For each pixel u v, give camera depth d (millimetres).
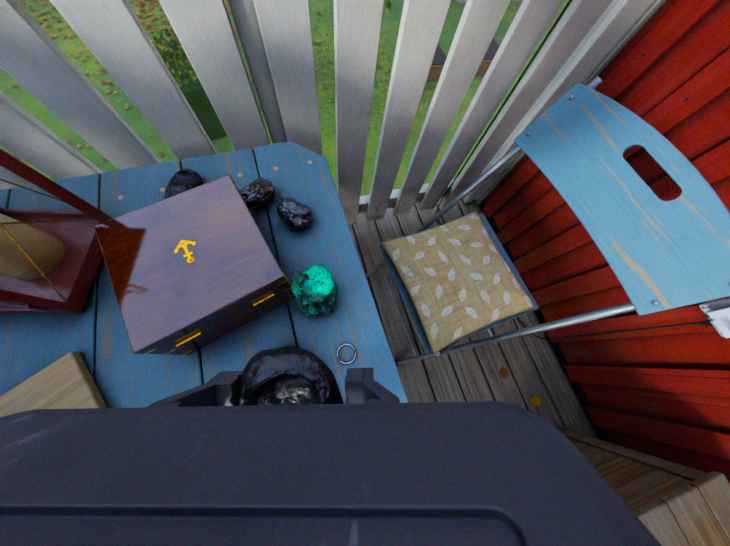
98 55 421
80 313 371
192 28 422
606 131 454
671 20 587
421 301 660
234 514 54
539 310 1170
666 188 659
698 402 712
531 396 1061
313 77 547
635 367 827
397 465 62
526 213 1095
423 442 68
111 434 78
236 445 71
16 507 56
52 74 427
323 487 57
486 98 731
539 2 533
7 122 471
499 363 1099
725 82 536
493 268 701
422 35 530
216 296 295
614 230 460
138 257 304
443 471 59
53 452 72
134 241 310
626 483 676
